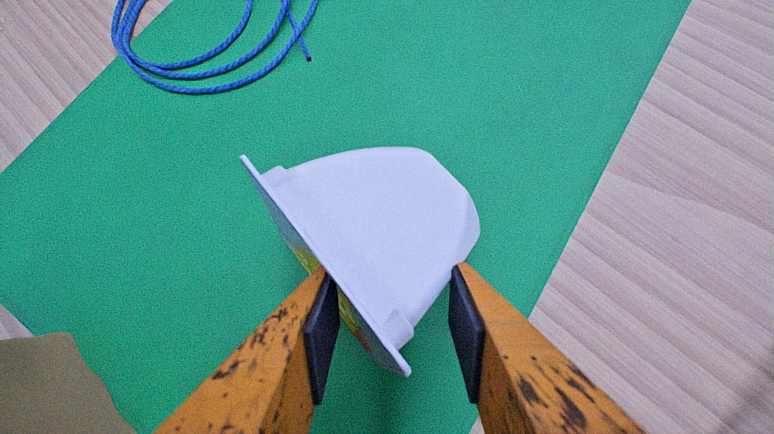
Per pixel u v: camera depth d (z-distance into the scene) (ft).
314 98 0.617
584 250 0.518
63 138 0.630
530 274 0.499
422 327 0.488
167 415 0.477
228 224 0.556
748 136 0.554
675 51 0.611
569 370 0.182
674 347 0.471
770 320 0.473
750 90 0.578
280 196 0.309
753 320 0.474
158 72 0.641
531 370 0.183
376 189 0.341
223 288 0.525
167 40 0.683
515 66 0.607
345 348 0.486
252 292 0.520
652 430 0.444
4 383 0.401
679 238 0.514
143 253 0.551
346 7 0.676
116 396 0.489
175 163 0.597
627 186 0.543
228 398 0.170
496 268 0.505
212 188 0.577
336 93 0.617
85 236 0.567
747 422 0.440
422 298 0.291
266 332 0.223
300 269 0.525
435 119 0.587
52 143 0.628
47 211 0.587
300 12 0.680
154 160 0.602
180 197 0.577
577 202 0.526
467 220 0.353
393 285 0.290
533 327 0.220
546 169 0.545
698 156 0.550
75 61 0.704
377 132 0.587
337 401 0.467
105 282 0.541
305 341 0.232
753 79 0.583
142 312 0.523
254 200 0.565
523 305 0.487
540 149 0.556
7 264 0.562
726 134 0.557
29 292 0.545
